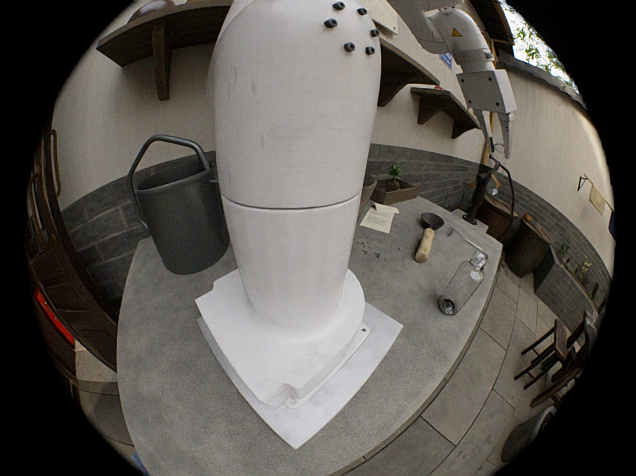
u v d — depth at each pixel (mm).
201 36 164
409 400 133
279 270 86
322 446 96
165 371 129
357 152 69
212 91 76
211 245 284
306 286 94
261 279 92
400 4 85
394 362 177
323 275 95
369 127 68
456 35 98
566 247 749
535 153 980
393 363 176
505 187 1544
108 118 153
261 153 56
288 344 115
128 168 252
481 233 460
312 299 103
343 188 73
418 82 459
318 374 104
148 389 97
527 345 609
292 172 61
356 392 139
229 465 58
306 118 51
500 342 745
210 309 130
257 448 86
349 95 51
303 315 109
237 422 107
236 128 52
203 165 235
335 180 68
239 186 65
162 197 192
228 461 62
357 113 57
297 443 90
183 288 243
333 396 135
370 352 177
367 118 63
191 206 229
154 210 196
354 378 151
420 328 215
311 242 79
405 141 725
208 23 128
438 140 884
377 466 312
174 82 224
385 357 184
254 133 52
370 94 57
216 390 132
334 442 100
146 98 201
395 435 451
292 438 95
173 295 228
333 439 103
